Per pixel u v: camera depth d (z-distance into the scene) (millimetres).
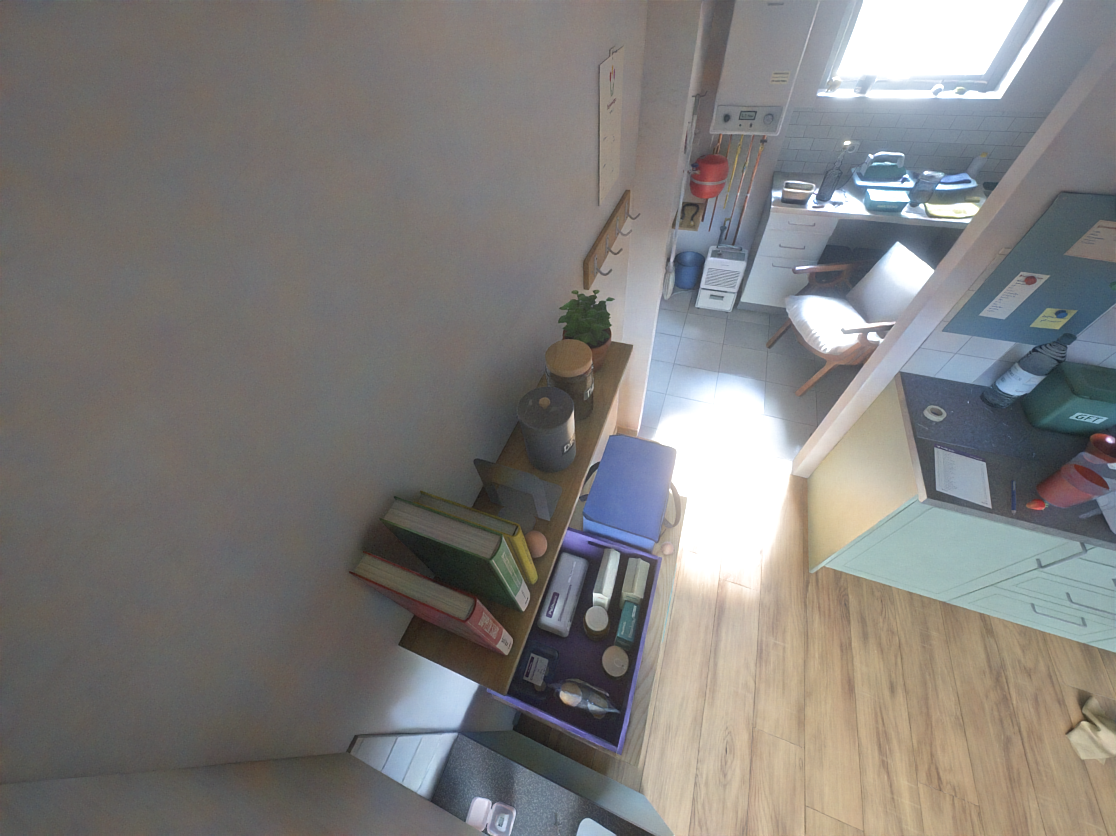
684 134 1323
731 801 1504
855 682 1705
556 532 717
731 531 2167
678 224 2839
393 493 523
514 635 617
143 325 244
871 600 1901
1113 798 1425
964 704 1629
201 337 275
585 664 1191
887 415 1632
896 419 1559
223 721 360
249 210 284
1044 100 2253
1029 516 1212
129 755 292
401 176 410
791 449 2464
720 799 1510
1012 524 1229
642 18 1073
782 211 2620
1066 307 1250
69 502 230
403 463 529
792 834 1437
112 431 241
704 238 3528
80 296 215
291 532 384
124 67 210
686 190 3287
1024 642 1746
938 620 1826
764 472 2378
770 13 2168
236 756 383
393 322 449
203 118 247
